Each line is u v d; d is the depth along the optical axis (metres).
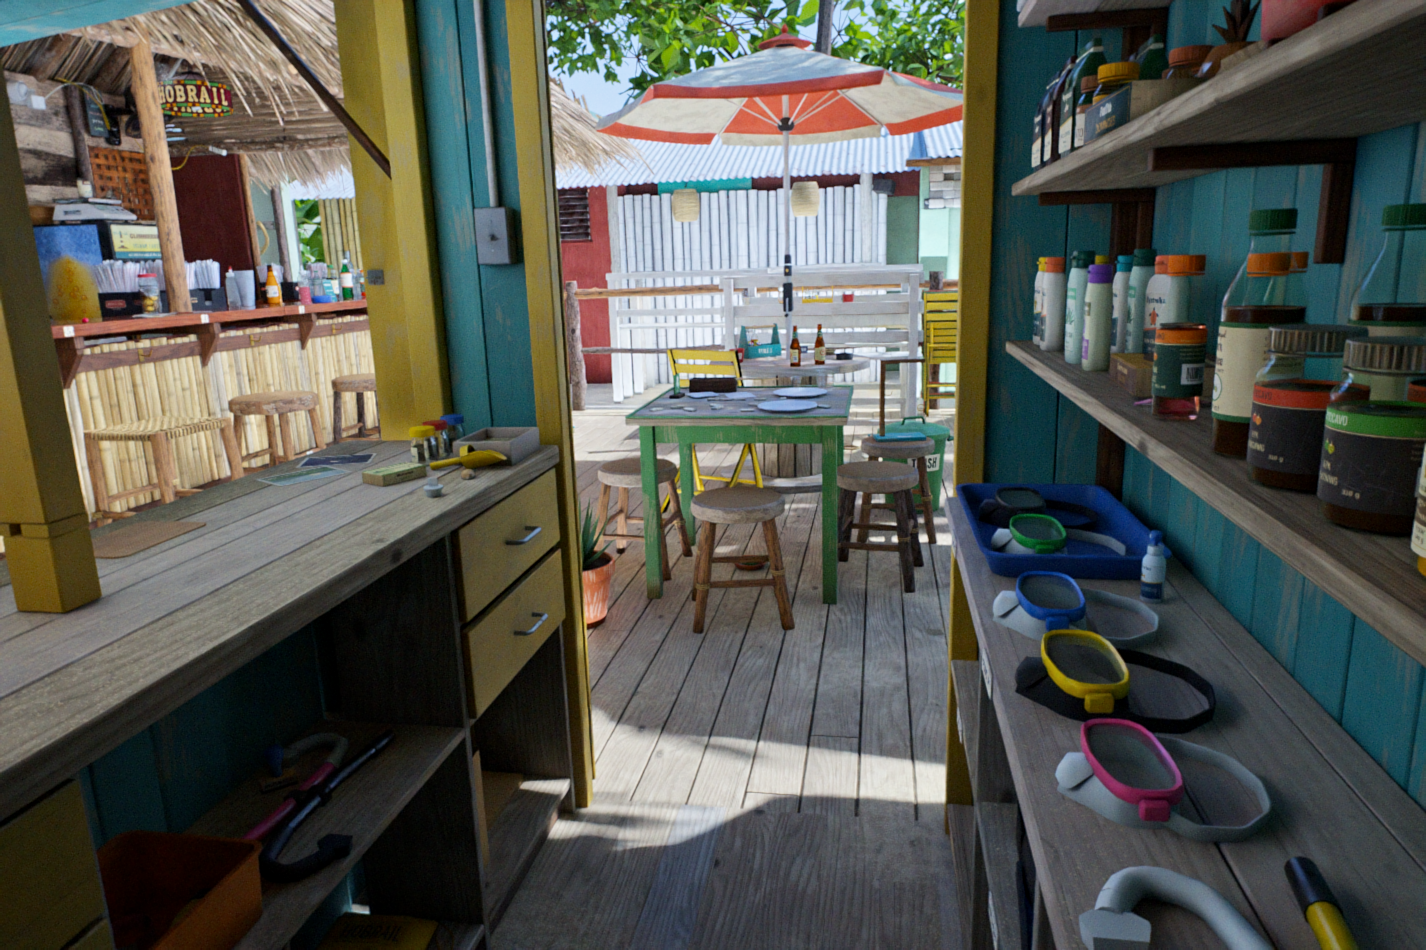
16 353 1.063
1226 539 1.328
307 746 1.598
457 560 1.625
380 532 1.441
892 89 5.350
